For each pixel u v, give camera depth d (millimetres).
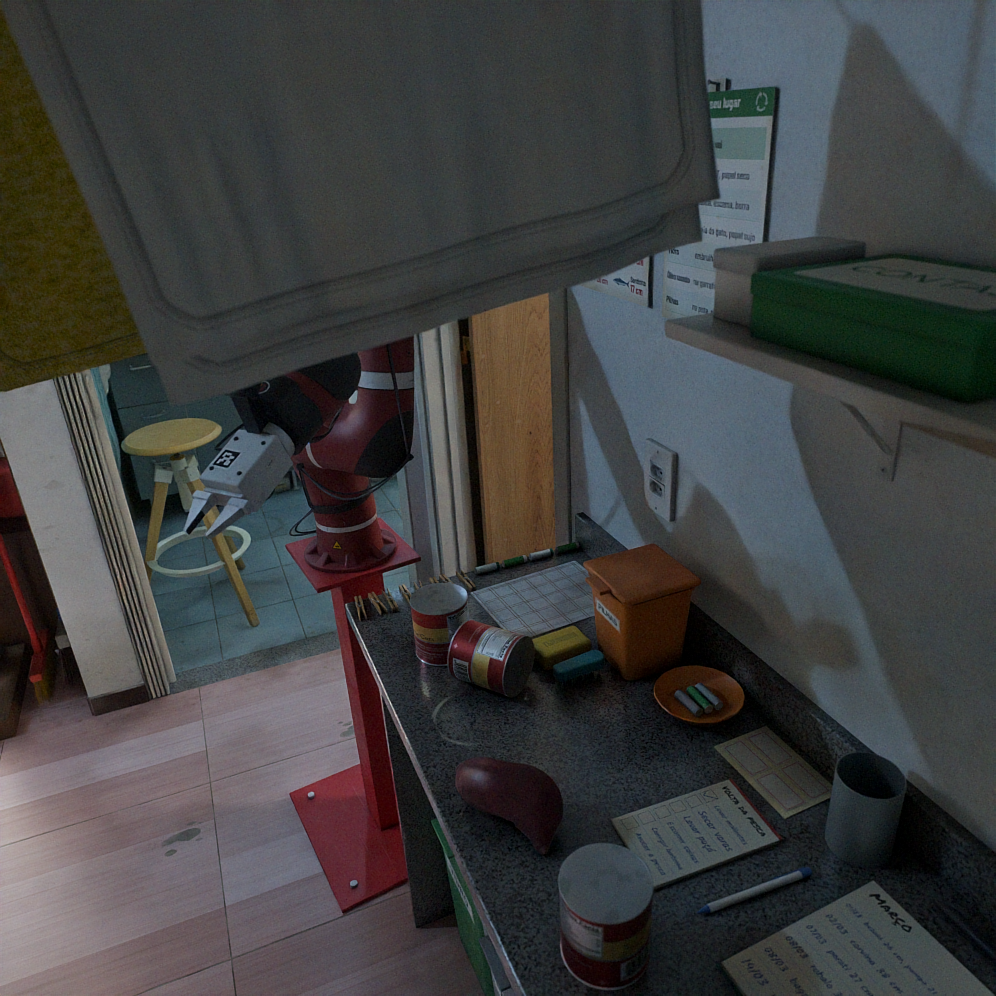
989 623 784
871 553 911
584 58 535
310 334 569
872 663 945
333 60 478
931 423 540
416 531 2828
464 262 558
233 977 1770
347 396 1107
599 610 1249
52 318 820
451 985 1728
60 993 1752
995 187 686
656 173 597
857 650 964
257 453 993
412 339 1485
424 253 539
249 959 1806
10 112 745
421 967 1769
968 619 806
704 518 1212
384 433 1485
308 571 1746
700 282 1087
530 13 516
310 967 1782
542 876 920
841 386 609
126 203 463
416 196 523
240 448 1008
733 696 1167
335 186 507
